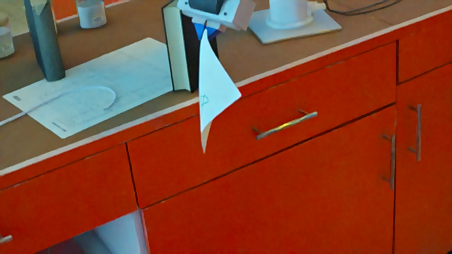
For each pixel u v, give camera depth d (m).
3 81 1.862
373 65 1.899
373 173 2.054
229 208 1.827
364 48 1.861
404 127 2.051
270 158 1.835
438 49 2.006
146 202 1.691
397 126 2.034
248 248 1.912
